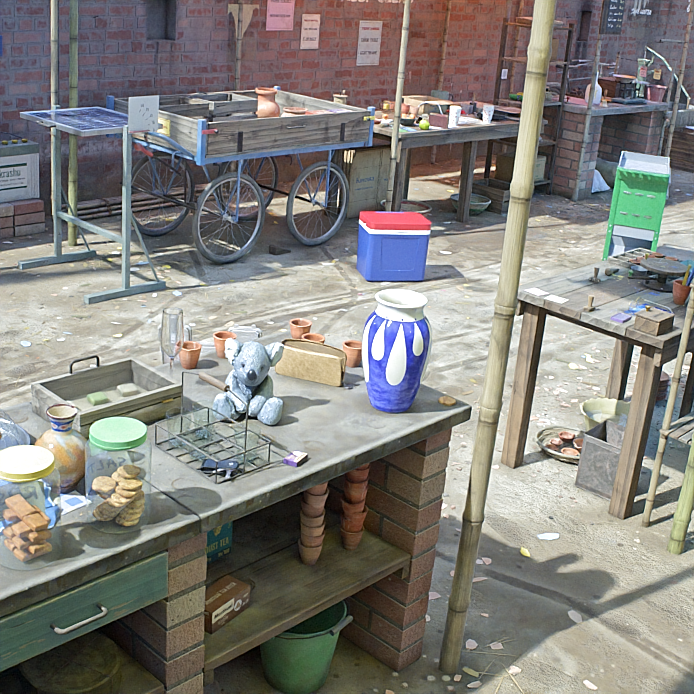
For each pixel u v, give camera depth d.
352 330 5.660
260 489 2.228
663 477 4.302
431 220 8.129
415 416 2.644
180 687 2.285
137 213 7.611
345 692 2.892
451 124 7.764
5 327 5.278
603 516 3.954
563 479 4.218
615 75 9.647
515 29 10.741
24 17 6.738
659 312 3.694
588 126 8.998
